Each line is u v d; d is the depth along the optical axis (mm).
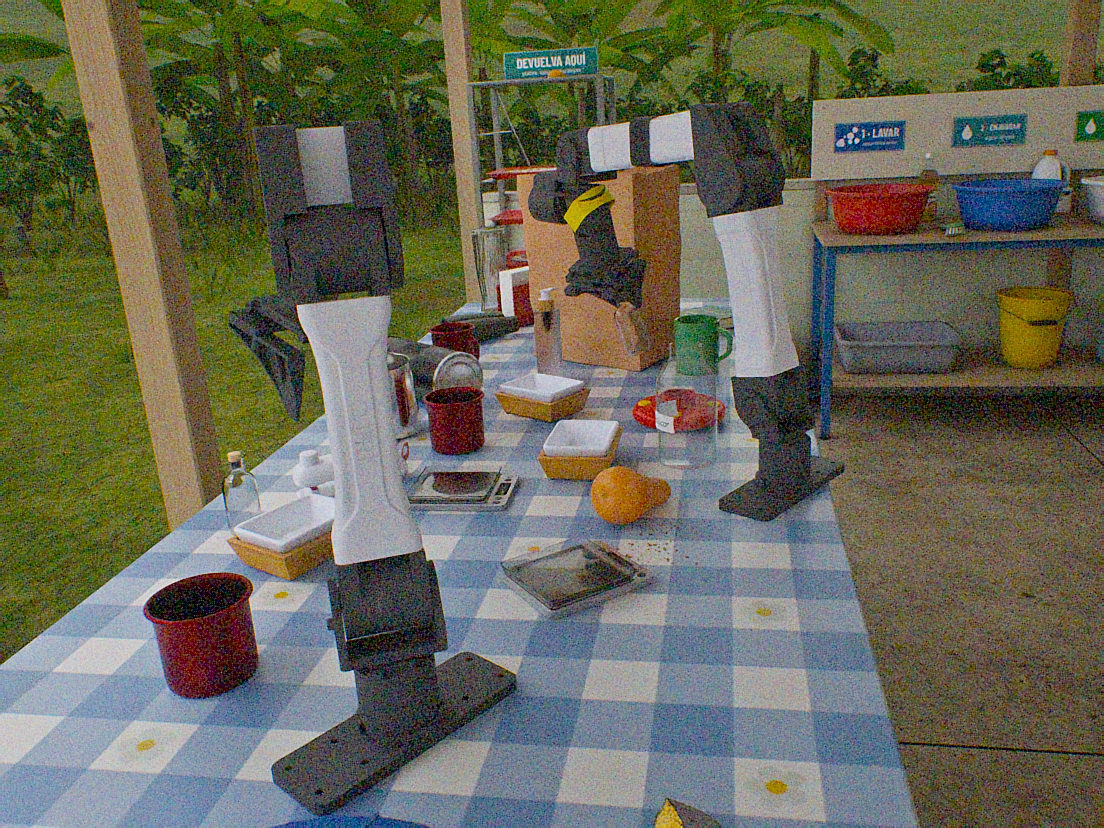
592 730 730
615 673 802
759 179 1061
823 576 943
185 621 770
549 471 1220
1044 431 3401
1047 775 1714
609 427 1293
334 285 669
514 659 831
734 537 1038
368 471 684
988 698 1938
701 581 947
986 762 1755
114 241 1709
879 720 722
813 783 660
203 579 848
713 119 1043
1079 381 3234
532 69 3682
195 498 1858
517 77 3701
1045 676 1999
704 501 1136
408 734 708
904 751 1797
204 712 783
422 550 703
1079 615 2219
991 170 3522
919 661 2076
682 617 883
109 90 1618
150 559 1070
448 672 800
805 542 1017
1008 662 2054
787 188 3690
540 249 1752
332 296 940
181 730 761
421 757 711
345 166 699
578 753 705
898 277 3732
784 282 3813
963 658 2078
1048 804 1645
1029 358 3382
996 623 2205
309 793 665
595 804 653
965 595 2335
